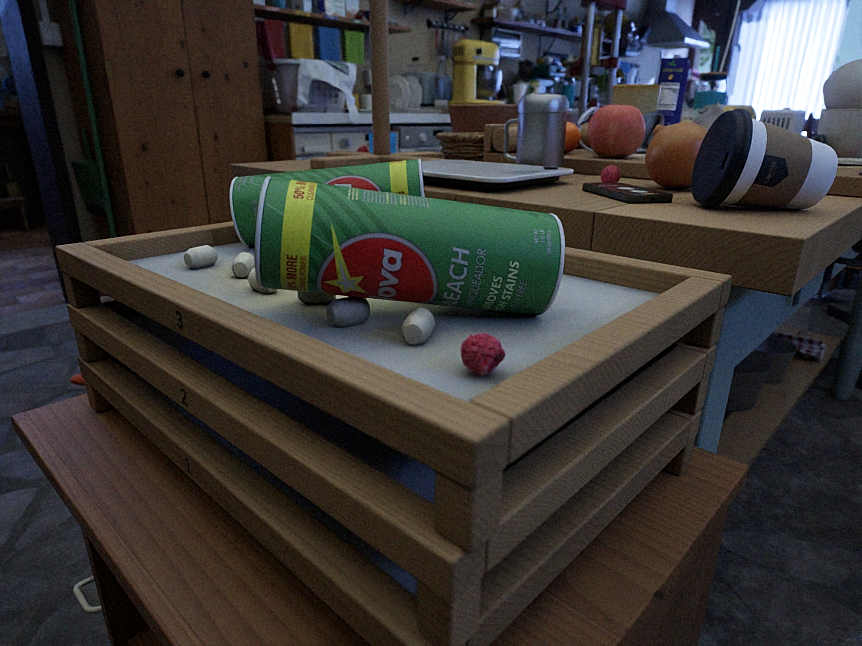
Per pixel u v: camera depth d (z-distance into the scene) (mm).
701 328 413
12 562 1186
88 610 734
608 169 706
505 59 4255
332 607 282
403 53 3549
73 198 2449
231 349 307
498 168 725
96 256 445
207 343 325
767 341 1649
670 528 387
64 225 2456
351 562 285
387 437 233
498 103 3322
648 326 308
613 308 393
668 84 1073
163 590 333
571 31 4522
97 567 590
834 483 1465
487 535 224
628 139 819
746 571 1178
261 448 303
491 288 341
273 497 332
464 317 373
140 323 505
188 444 384
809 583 1152
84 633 1025
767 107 5981
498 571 280
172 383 370
